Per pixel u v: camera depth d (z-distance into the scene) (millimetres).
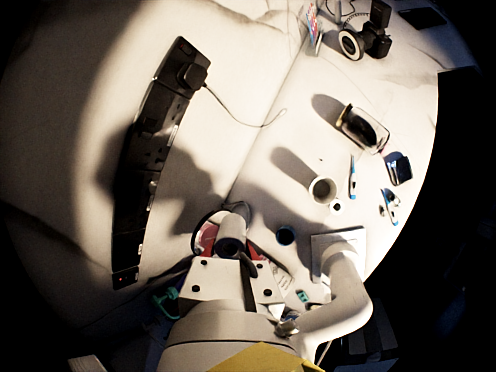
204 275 108
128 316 396
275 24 295
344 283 220
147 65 164
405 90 276
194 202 438
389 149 330
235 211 569
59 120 101
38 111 70
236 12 201
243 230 227
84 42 77
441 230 561
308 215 454
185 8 140
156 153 251
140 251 321
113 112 162
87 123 137
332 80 415
